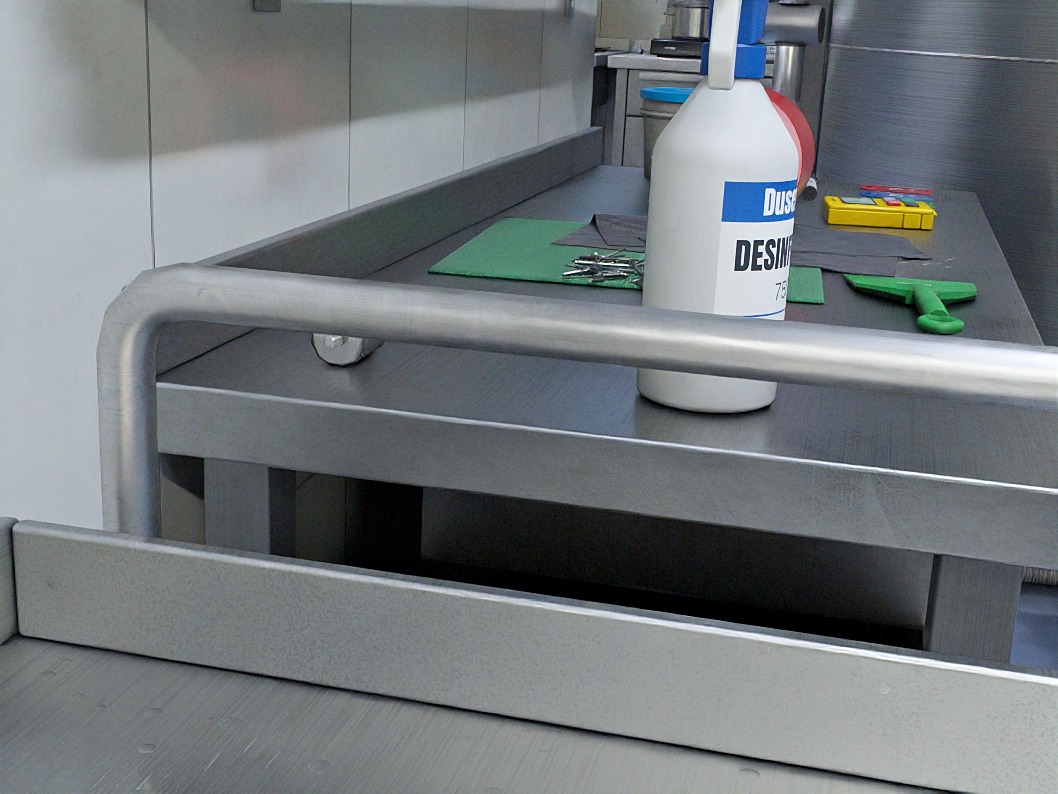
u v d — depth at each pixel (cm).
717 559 98.9
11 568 56.7
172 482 81.3
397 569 124.8
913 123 198.3
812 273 112.7
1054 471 66.0
